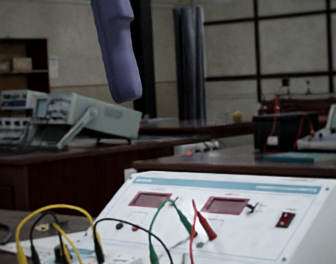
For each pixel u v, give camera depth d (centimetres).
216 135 749.7
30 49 1136.9
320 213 101.3
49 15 1172.5
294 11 1272.2
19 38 1083.4
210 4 1368.4
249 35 1325.7
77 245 117.4
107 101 1253.2
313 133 334.1
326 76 1246.3
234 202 110.1
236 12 1337.9
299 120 347.2
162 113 1340.8
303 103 1190.8
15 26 1129.8
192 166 305.4
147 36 1069.1
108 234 117.4
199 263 102.3
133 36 1070.8
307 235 99.5
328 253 102.4
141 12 1061.2
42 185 374.5
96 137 451.0
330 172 270.5
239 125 760.1
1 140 461.7
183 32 1149.2
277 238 100.7
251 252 100.9
